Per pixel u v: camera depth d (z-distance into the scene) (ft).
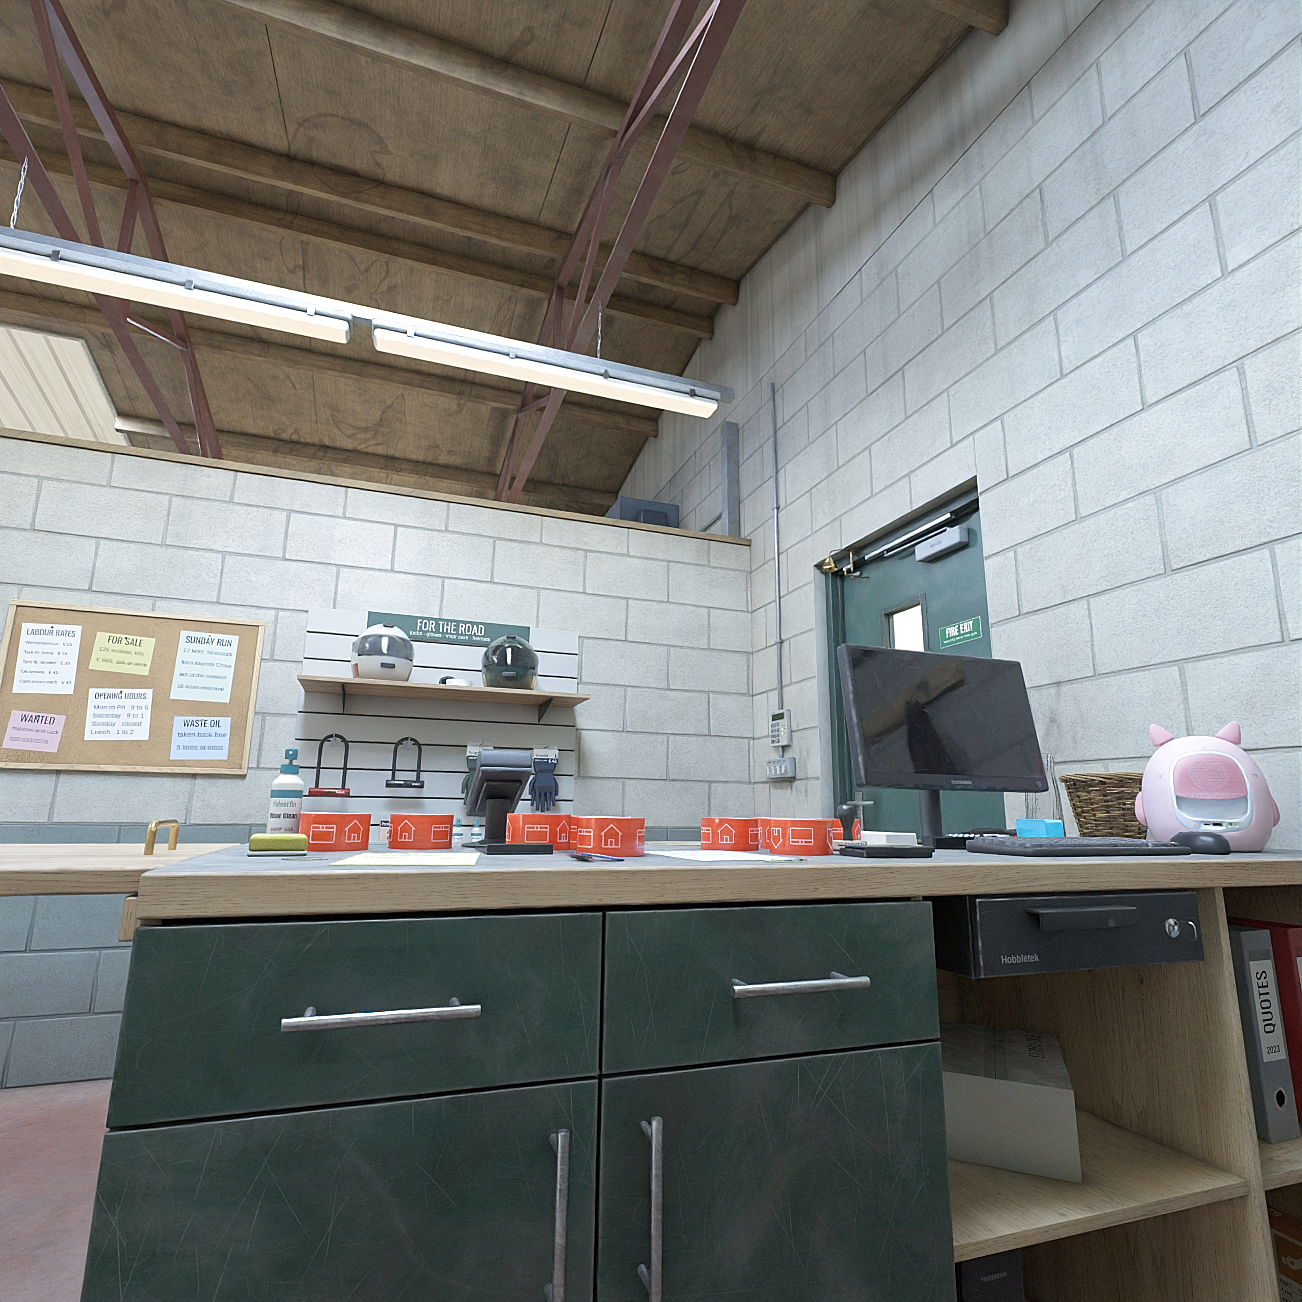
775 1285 2.518
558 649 11.504
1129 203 6.597
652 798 11.635
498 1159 2.305
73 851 3.028
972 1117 3.586
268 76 10.251
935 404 8.823
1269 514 5.330
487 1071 2.342
